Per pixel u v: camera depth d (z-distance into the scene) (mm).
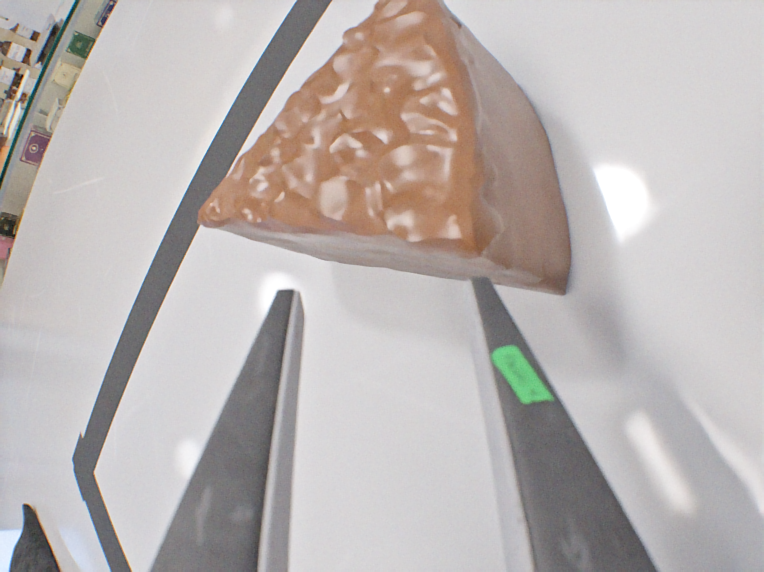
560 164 163
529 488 68
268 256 249
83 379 383
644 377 134
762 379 112
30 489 469
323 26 261
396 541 174
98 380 361
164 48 411
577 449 72
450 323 179
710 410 120
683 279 132
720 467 114
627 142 149
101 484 336
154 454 288
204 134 318
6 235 1389
